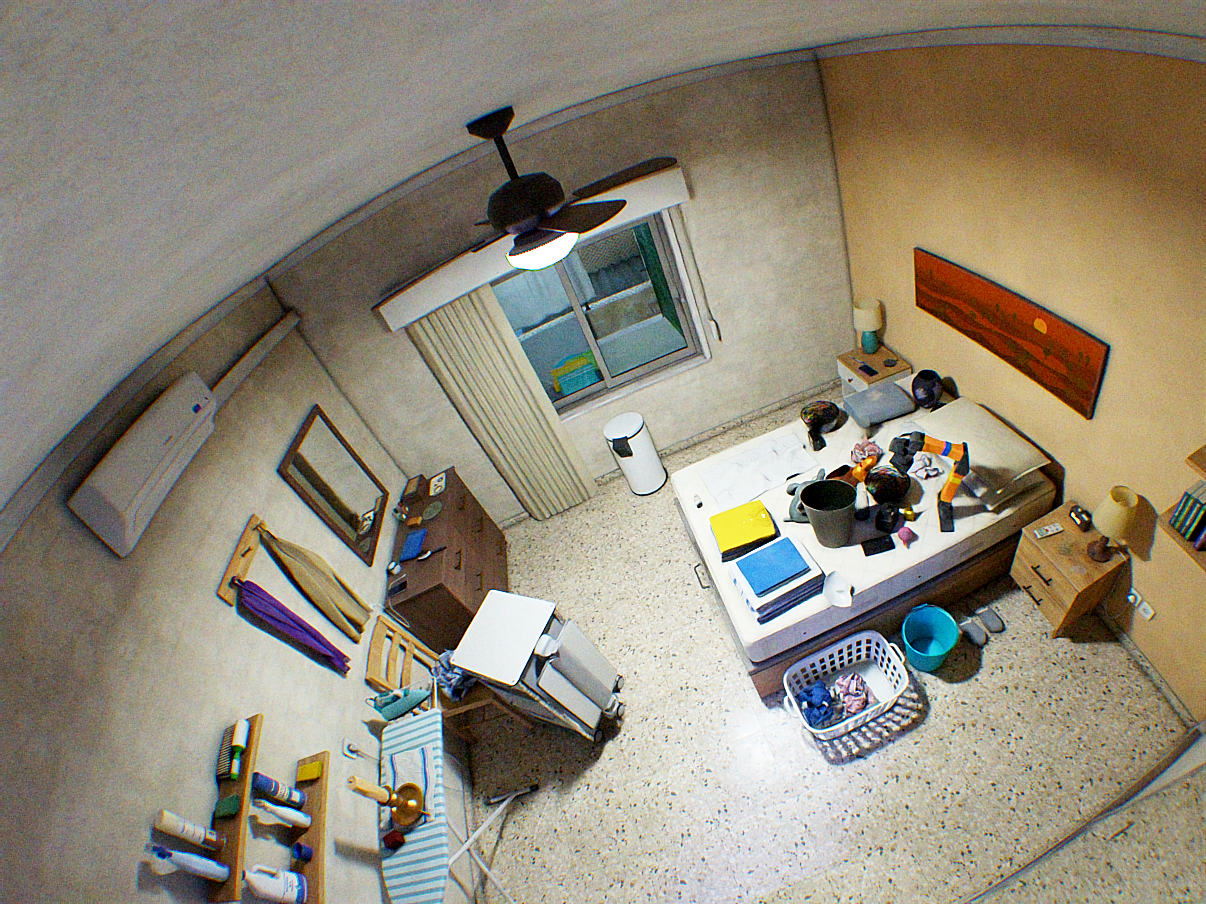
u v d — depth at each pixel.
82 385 0.492
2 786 0.348
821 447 2.981
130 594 1.001
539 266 1.314
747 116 2.626
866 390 3.110
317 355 2.648
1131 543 1.990
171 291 0.527
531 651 2.120
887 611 2.477
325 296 2.445
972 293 2.390
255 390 1.972
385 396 3.033
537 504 3.923
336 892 1.328
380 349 2.818
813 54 2.411
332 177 0.653
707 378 3.869
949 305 2.634
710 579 2.723
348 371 2.811
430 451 3.435
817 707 2.417
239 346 1.887
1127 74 0.966
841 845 2.037
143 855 0.684
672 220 2.971
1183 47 0.723
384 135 0.560
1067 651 2.322
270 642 1.630
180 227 0.287
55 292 0.152
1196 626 1.683
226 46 0.100
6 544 0.547
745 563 2.363
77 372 0.388
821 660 2.582
